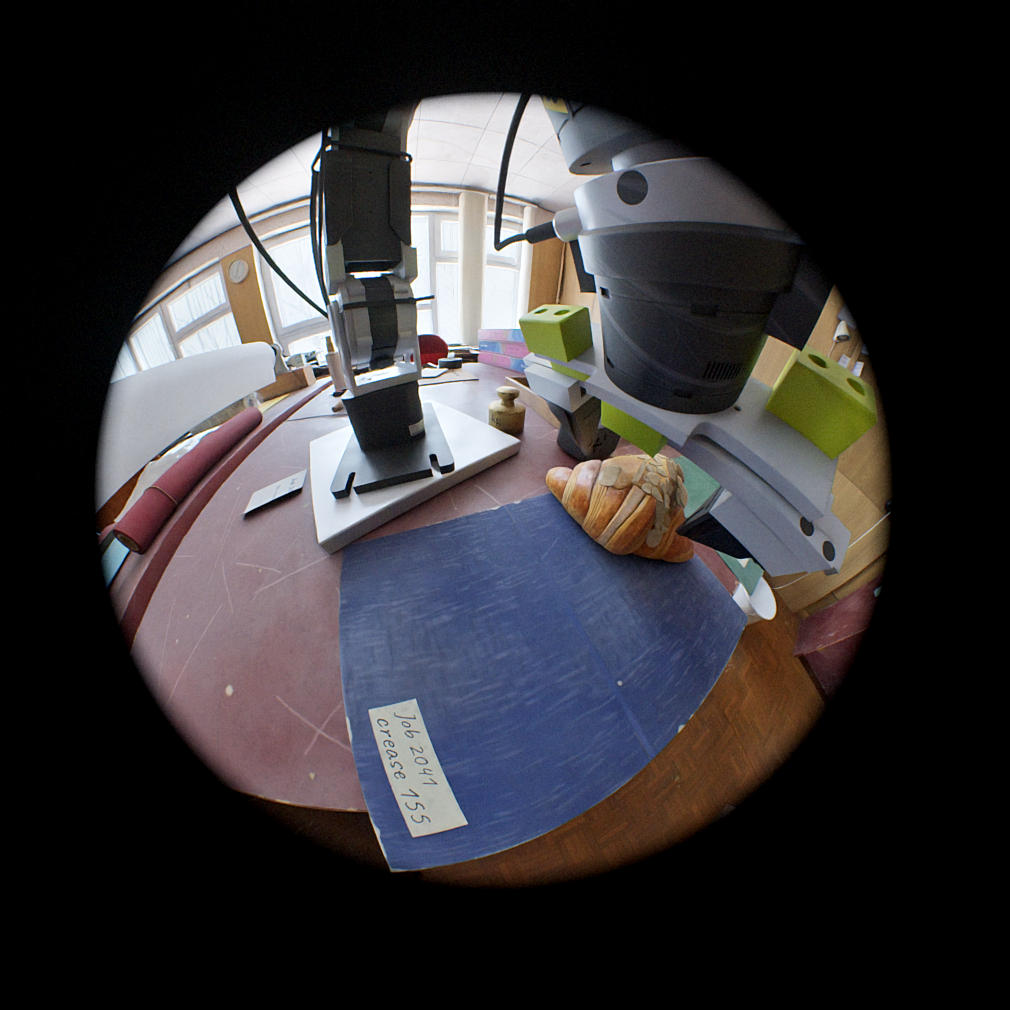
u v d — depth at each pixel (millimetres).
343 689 70
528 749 57
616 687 78
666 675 76
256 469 226
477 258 1501
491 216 1247
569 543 157
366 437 193
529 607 119
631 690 74
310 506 175
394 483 176
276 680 60
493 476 221
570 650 98
